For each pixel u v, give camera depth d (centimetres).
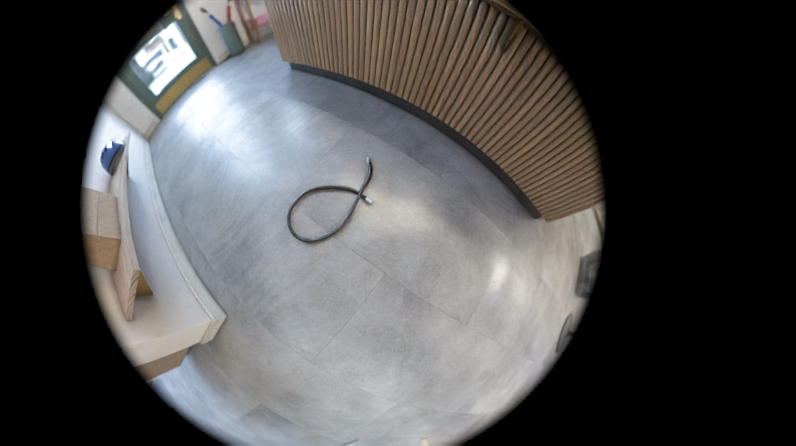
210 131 79.8
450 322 47.5
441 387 37.3
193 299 43.2
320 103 78.6
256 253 58.5
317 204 63.0
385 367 44.1
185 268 51.6
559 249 47.5
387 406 36.7
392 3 27.0
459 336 45.0
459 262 54.2
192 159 74.6
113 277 13.1
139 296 20.4
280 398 38.8
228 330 48.9
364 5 31.9
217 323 45.4
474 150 64.3
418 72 49.4
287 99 81.5
